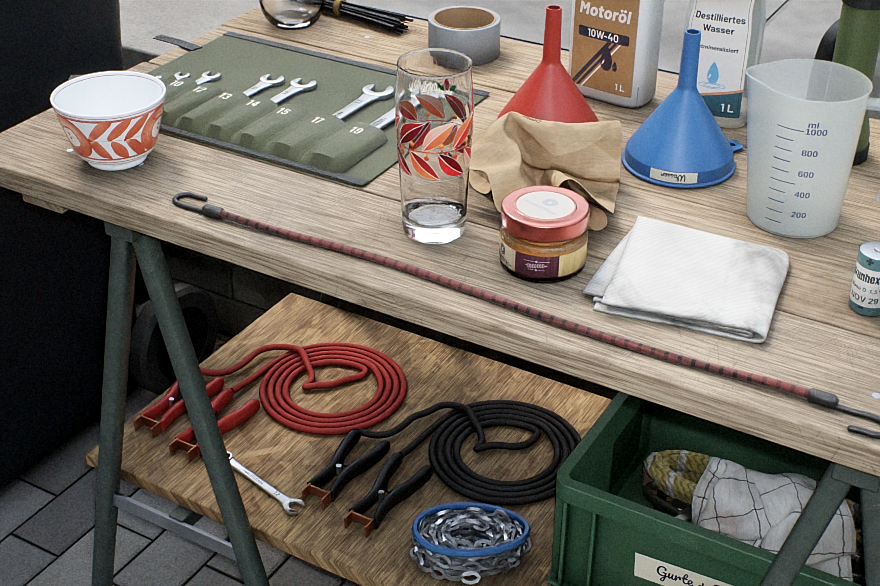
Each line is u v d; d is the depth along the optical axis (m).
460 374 1.863
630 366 1.077
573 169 1.318
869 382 1.060
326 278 1.208
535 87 1.407
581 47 1.518
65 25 1.808
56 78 1.827
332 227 1.274
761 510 1.493
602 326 1.128
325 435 1.741
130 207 1.306
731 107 1.458
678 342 1.108
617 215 1.300
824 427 1.009
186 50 1.669
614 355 1.090
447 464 1.691
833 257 1.232
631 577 1.430
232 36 1.702
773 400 1.038
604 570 1.447
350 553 1.549
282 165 1.387
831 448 1.009
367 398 1.812
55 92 1.361
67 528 1.970
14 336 1.930
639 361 1.083
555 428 1.743
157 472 1.672
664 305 1.134
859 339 1.114
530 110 1.407
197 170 1.377
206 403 1.486
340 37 1.712
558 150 1.303
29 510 2.004
